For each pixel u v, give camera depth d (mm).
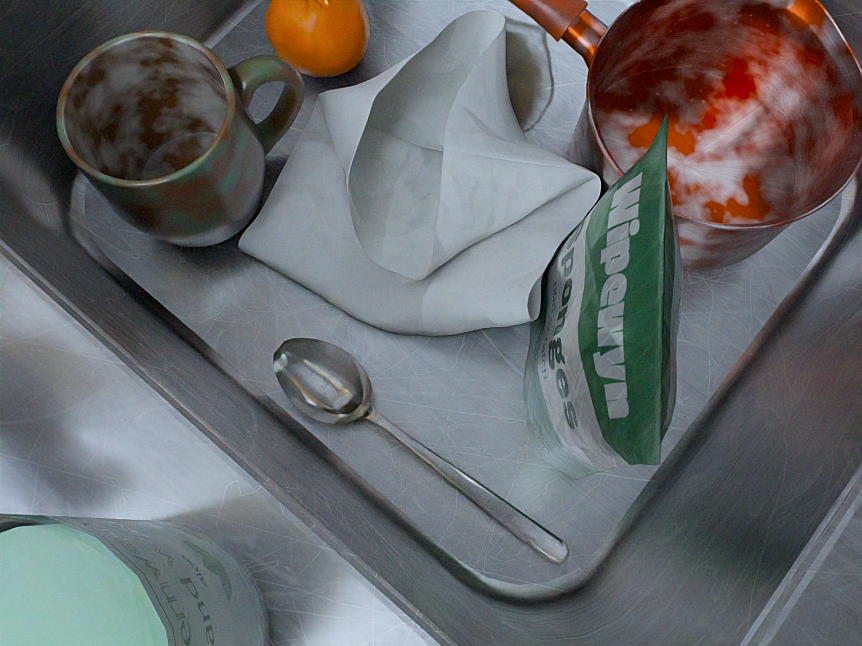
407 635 215
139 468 227
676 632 254
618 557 367
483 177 368
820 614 216
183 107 420
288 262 407
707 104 444
